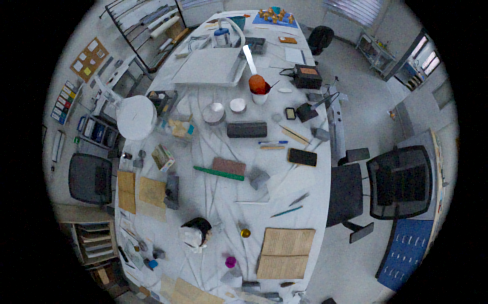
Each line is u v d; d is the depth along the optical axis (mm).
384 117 1441
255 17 1199
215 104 629
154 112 475
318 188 513
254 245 442
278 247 425
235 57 736
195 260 407
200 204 511
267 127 621
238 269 395
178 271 370
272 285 348
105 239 673
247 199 516
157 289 271
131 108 388
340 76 1733
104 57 824
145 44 1715
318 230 444
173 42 2210
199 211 501
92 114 866
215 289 337
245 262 411
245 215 492
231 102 645
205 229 412
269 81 723
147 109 424
